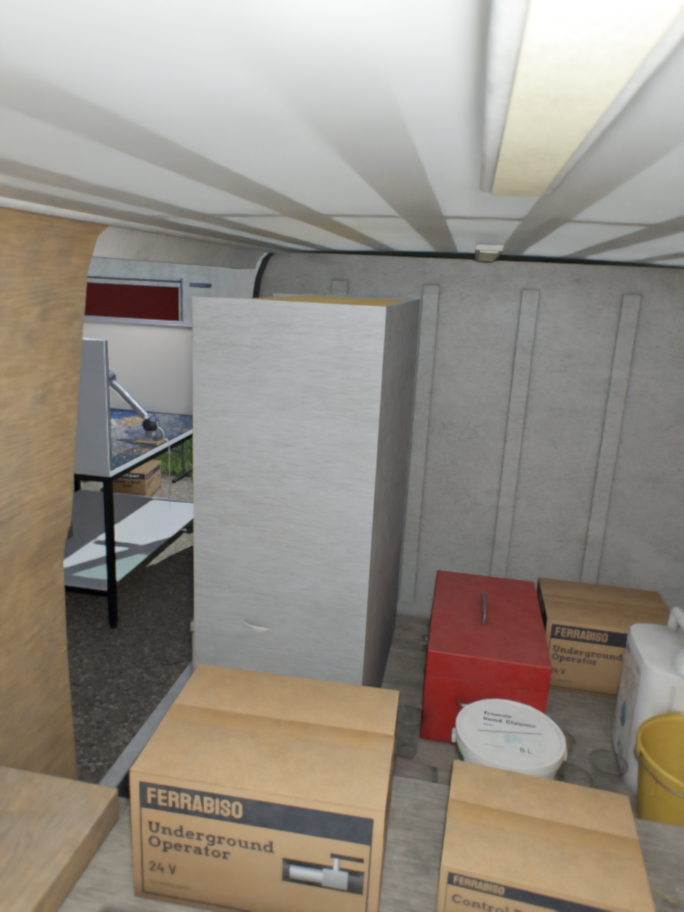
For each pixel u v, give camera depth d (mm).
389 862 1252
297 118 474
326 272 2430
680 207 839
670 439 2339
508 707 1711
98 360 3186
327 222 1289
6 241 1107
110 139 566
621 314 2263
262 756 1137
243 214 1167
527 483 2471
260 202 990
